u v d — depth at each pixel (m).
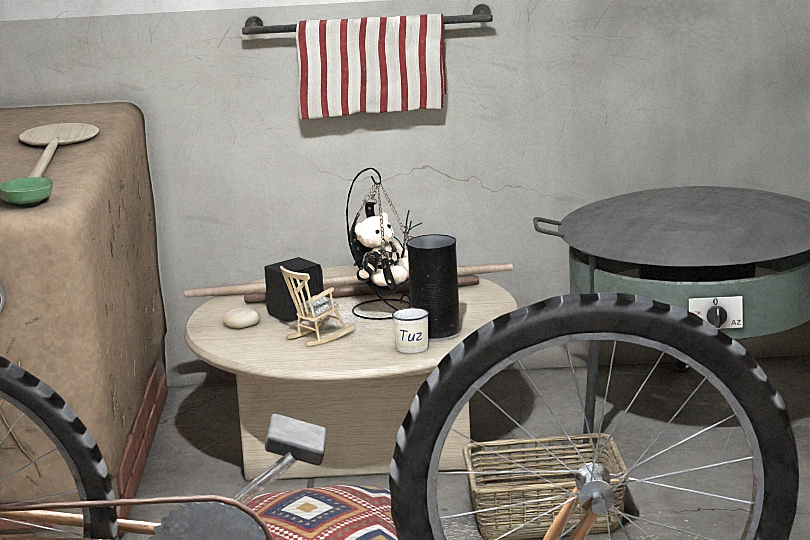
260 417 4.252
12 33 4.620
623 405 4.599
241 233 4.761
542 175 4.719
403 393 4.236
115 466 4.020
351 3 4.599
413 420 2.438
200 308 4.468
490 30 4.618
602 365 4.855
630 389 4.693
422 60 4.558
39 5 4.601
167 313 4.820
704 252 4.131
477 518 3.954
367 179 4.722
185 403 4.762
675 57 4.636
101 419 3.926
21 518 2.532
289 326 4.318
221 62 4.640
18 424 3.880
